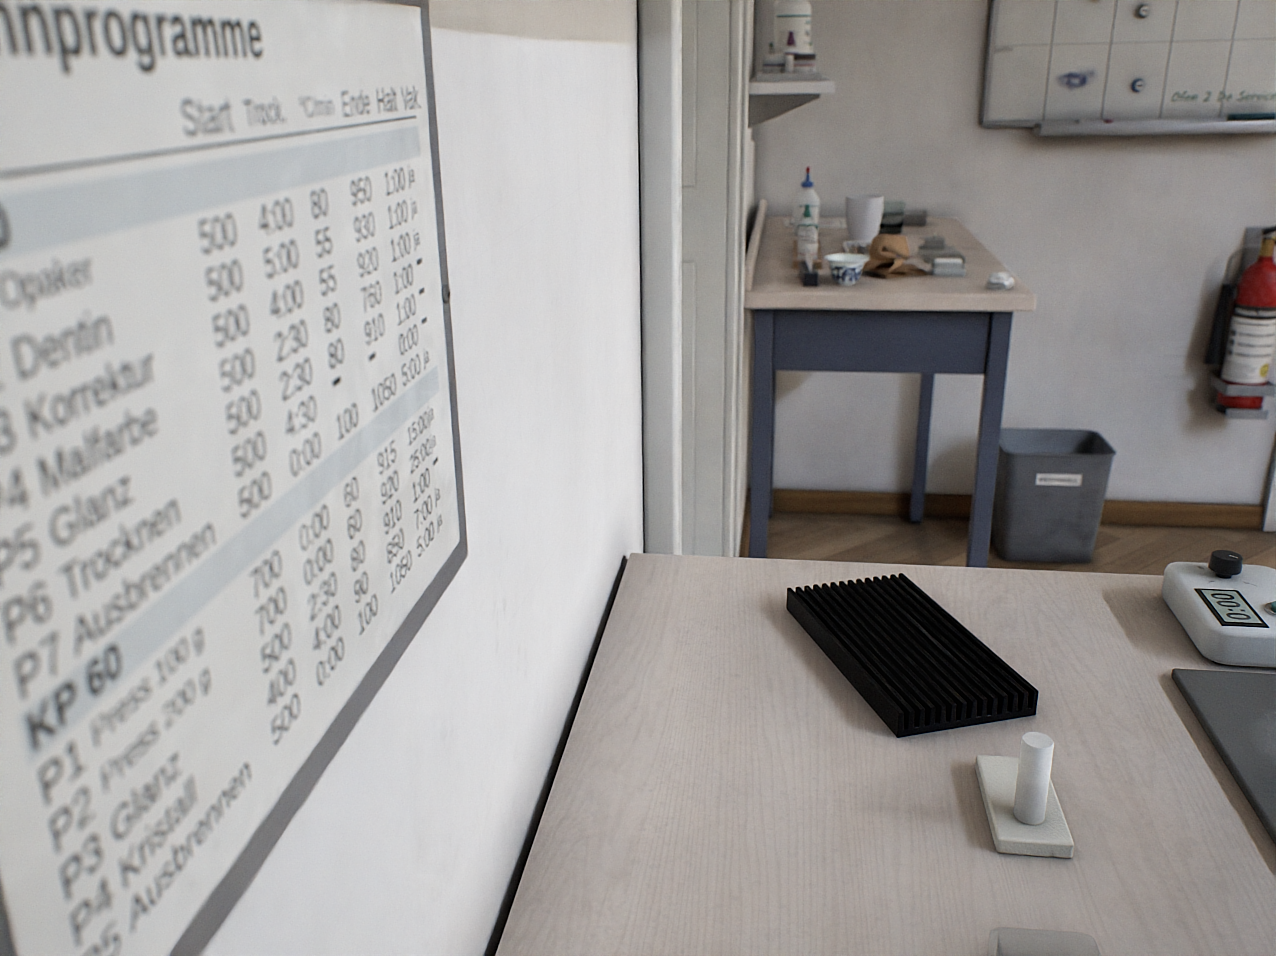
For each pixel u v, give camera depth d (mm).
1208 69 2802
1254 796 488
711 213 1813
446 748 360
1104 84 2842
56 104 151
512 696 448
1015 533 2959
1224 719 544
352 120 251
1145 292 3013
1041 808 465
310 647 237
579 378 571
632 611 670
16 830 148
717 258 1836
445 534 330
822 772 517
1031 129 2912
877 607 640
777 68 2052
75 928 161
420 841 337
